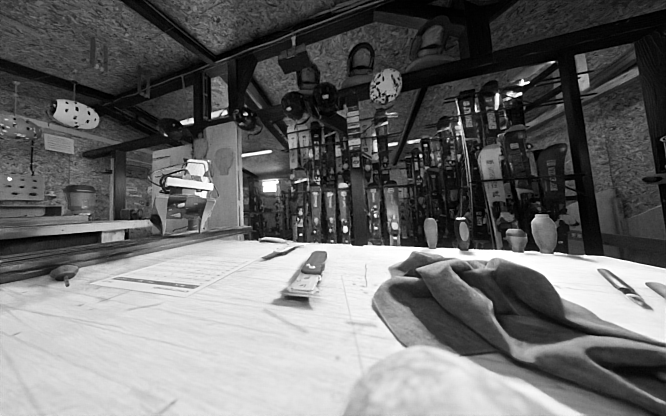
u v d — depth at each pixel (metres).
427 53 1.043
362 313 0.161
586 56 1.533
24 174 1.878
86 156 2.257
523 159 0.940
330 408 0.085
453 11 1.024
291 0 1.161
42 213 1.951
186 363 0.113
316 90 1.074
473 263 0.205
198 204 0.414
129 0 1.010
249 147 3.262
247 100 2.028
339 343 0.126
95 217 2.351
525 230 0.898
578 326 0.119
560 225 0.847
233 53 1.520
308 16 1.284
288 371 0.106
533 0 1.188
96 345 0.131
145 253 0.419
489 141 1.144
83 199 1.123
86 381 0.103
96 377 0.105
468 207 1.331
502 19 1.293
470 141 1.166
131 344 0.131
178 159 1.662
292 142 1.617
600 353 0.095
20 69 1.504
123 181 2.097
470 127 1.184
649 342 0.102
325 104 1.112
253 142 3.084
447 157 1.560
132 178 2.756
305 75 1.253
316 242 1.252
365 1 1.159
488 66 0.971
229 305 0.181
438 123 1.591
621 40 0.836
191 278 0.256
